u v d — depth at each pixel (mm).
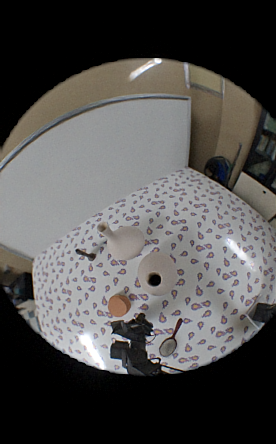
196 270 445
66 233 705
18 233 406
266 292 254
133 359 113
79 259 567
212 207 645
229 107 665
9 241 365
